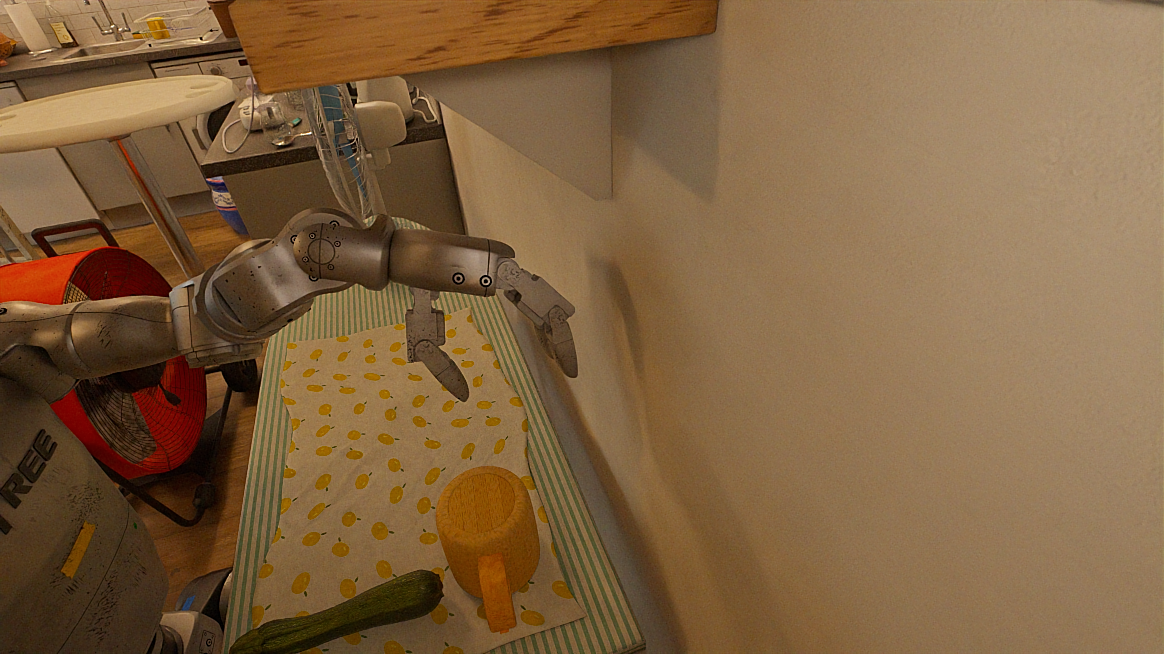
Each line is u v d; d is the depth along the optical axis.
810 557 0.255
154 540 1.511
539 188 0.593
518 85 0.319
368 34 0.181
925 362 0.165
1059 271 0.123
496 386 0.702
